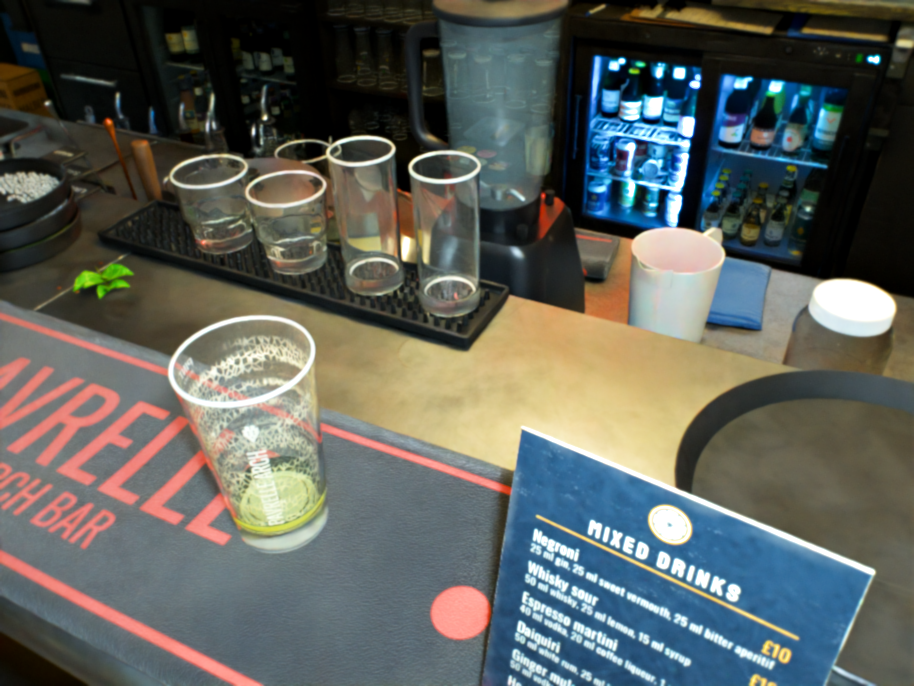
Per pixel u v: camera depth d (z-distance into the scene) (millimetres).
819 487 574
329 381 698
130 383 697
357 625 493
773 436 618
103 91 3519
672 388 677
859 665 461
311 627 493
